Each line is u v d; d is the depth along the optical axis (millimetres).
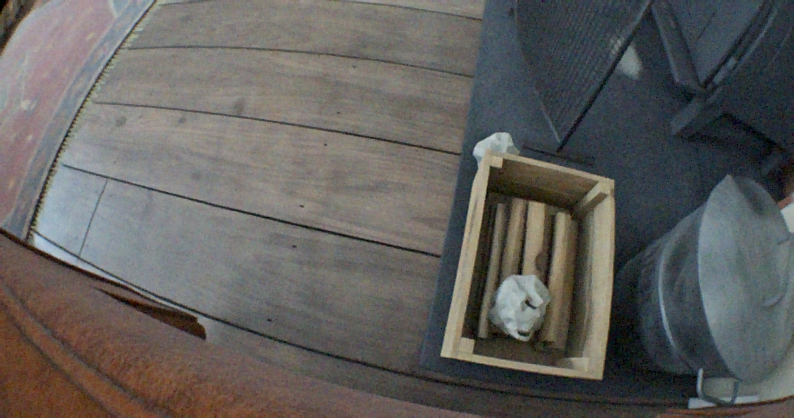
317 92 581
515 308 343
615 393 408
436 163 532
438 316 451
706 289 238
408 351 442
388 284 472
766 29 247
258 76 598
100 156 550
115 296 202
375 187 519
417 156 536
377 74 592
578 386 415
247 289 469
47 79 651
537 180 437
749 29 278
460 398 420
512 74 586
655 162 529
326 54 614
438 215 504
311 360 437
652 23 665
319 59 607
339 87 583
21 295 58
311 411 63
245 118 571
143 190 523
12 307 54
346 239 493
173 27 667
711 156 537
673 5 478
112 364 55
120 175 534
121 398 51
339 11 654
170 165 538
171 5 702
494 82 579
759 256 230
